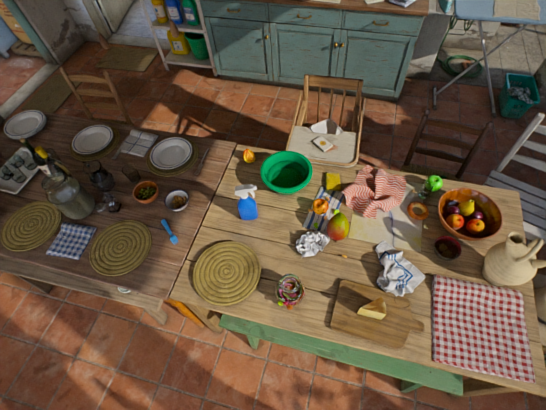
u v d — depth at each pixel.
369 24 2.556
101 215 1.685
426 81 3.294
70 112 3.285
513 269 1.238
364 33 2.627
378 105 3.130
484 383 1.459
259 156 1.850
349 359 1.533
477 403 1.788
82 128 2.048
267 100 3.240
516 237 1.235
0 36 3.749
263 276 1.464
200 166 1.828
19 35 3.757
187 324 2.095
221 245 1.530
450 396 1.812
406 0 2.390
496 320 1.310
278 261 1.500
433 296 1.374
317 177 1.751
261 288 1.434
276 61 3.048
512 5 2.400
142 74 3.576
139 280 1.478
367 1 2.478
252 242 1.558
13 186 1.809
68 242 1.597
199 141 1.936
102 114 3.249
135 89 3.437
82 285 1.794
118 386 1.914
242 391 1.873
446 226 1.474
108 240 1.592
